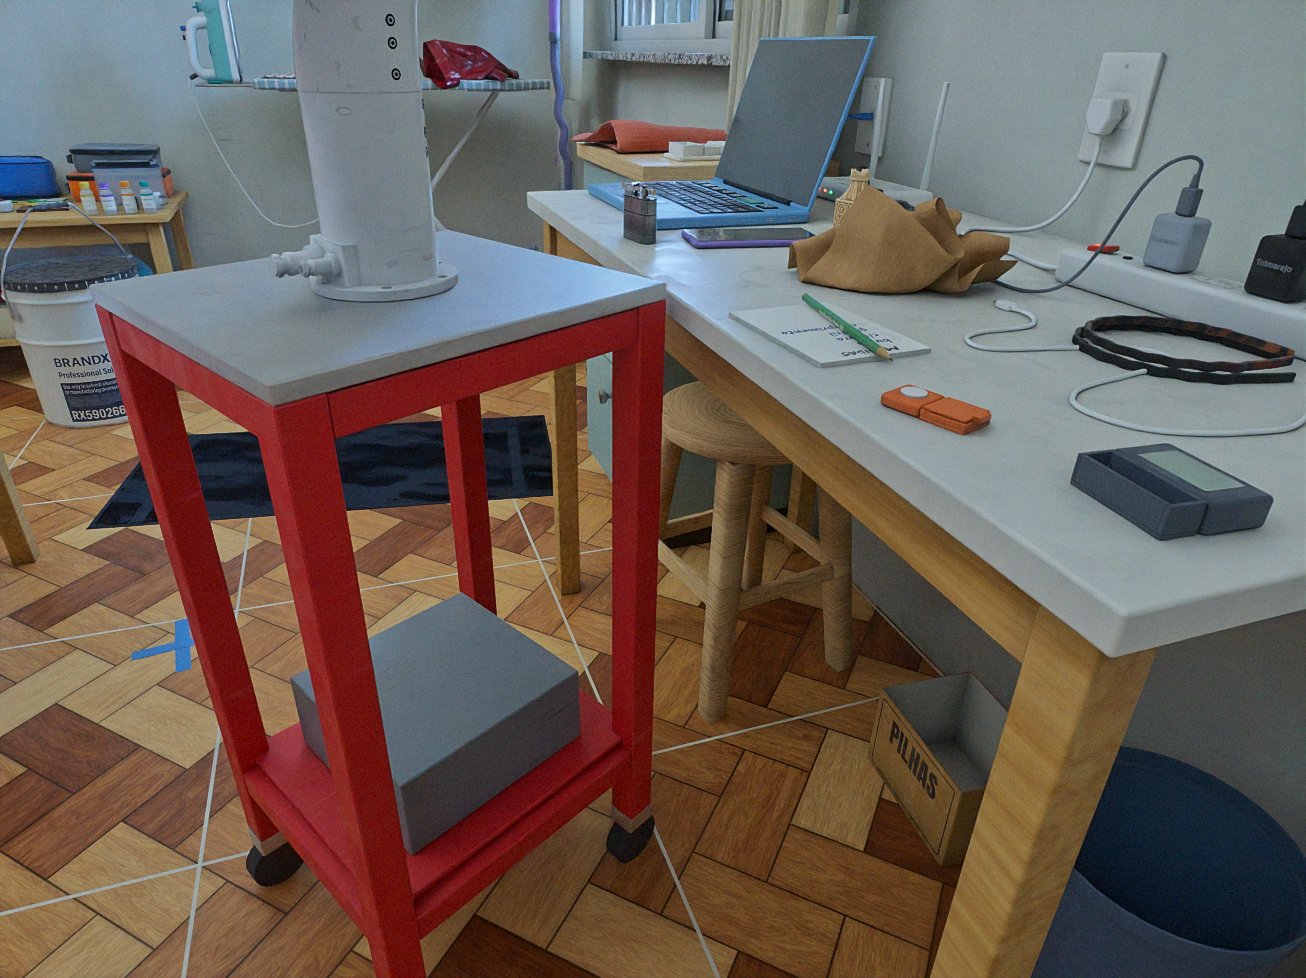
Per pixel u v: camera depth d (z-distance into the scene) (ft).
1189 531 1.294
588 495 6.560
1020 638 1.463
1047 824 1.432
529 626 5.057
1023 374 1.954
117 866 3.537
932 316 2.378
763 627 5.088
